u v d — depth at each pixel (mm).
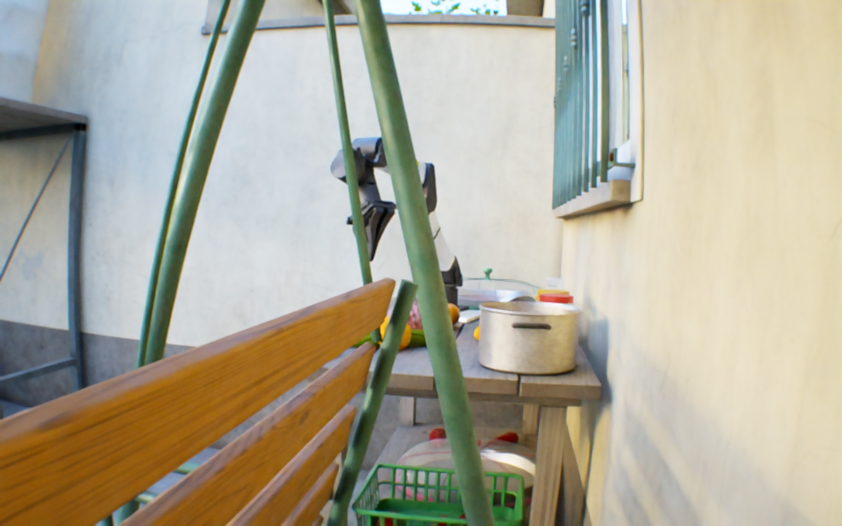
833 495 283
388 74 969
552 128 2492
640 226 950
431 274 979
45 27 2763
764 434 407
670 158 759
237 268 2682
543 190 2511
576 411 1655
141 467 261
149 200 2720
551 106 2487
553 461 1257
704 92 600
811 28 331
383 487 1761
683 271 685
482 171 2535
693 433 591
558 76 2230
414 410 2367
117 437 233
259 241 2663
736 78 497
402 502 1613
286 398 2688
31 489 174
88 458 212
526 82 2493
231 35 995
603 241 1357
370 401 865
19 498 167
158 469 281
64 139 2769
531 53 2483
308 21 2566
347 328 631
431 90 2541
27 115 2355
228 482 397
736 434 467
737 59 490
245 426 2721
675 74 721
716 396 533
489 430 2345
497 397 1258
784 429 372
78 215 2741
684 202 690
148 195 2720
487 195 2539
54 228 2801
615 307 1153
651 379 811
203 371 308
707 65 584
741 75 483
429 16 2504
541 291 1503
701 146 619
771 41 406
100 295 2782
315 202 2624
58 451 189
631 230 1026
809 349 347
